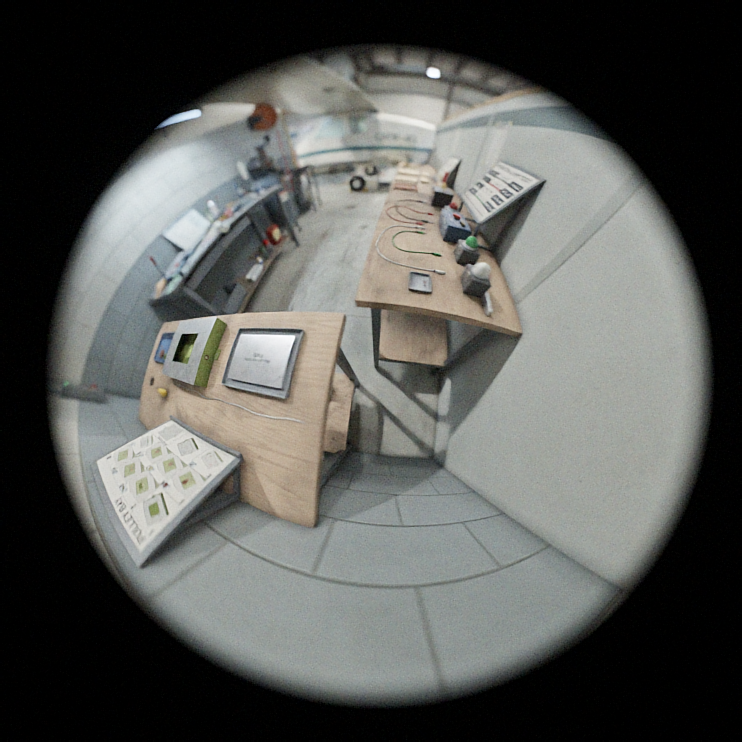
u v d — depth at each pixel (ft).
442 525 1.100
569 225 0.499
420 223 1.831
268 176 2.588
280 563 0.490
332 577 0.496
